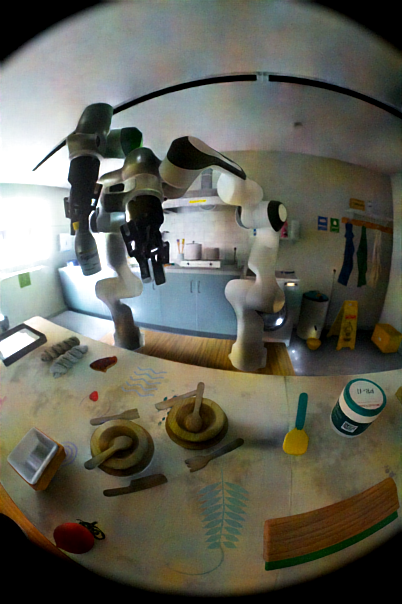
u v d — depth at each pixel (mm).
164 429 290
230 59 450
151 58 391
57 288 2696
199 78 649
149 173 305
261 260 652
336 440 216
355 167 1572
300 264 2215
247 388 414
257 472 193
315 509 89
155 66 479
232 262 2427
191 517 110
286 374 681
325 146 1411
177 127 1388
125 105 825
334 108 710
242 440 261
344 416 224
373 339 1808
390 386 294
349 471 135
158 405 348
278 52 310
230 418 324
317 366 1574
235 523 98
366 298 2048
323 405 319
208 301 2056
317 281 2210
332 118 859
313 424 274
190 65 513
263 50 321
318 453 202
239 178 436
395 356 1373
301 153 1758
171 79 649
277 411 331
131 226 256
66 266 2876
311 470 170
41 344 501
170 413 303
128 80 563
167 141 1683
